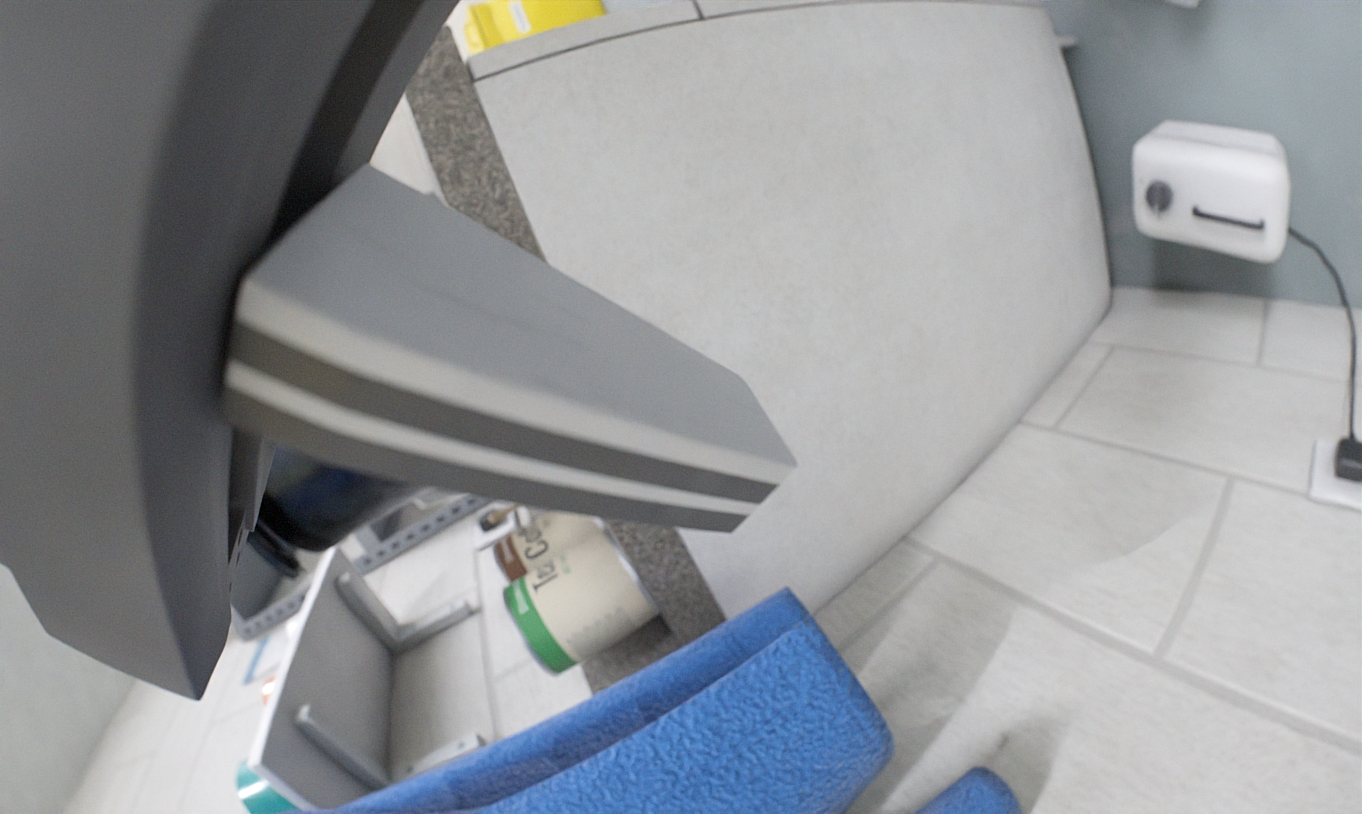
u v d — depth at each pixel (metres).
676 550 0.346
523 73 0.256
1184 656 0.212
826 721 0.200
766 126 0.334
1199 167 0.370
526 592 0.368
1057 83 0.526
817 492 0.399
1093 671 0.249
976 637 0.329
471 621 0.585
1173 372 0.465
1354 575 0.142
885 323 0.408
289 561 0.323
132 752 0.338
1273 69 0.306
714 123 0.316
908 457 0.446
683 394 0.057
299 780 0.232
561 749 0.250
